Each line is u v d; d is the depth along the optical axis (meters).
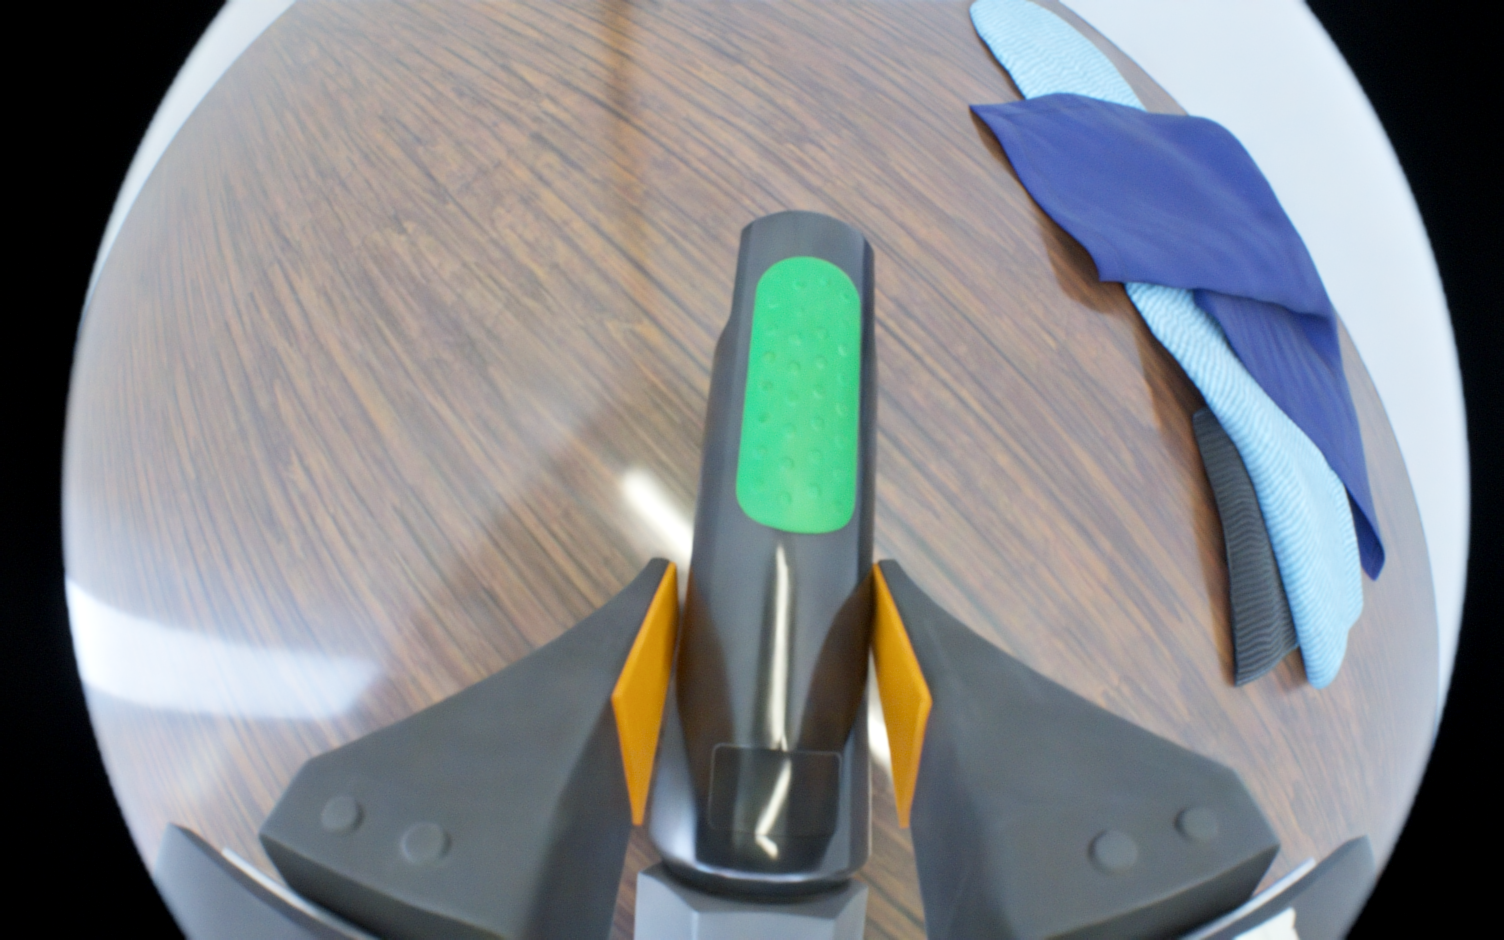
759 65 0.168
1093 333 0.155
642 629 0.083
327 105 0.152
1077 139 0.171
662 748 0.094
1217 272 0.147
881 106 0.169
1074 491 0.142
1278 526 0.134
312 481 0.121
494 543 0.123
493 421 0.130
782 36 0.174
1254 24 0.128
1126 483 0.145
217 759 0.097
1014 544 0.136
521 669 0.069
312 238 0.137
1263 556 0.134
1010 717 0.060
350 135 0.149
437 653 0.116
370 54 0.161
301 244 0.136
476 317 0.136
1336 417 0.152
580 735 0.059
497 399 0.131
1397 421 0.177
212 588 0.109
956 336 0.149
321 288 0.134
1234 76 0.165
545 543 0.125
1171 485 0.147
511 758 0.053
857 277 0.110
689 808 0.082
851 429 0.101
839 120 0.164
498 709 0.060
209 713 0.100
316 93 0.154
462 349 0.133
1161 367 0.157
